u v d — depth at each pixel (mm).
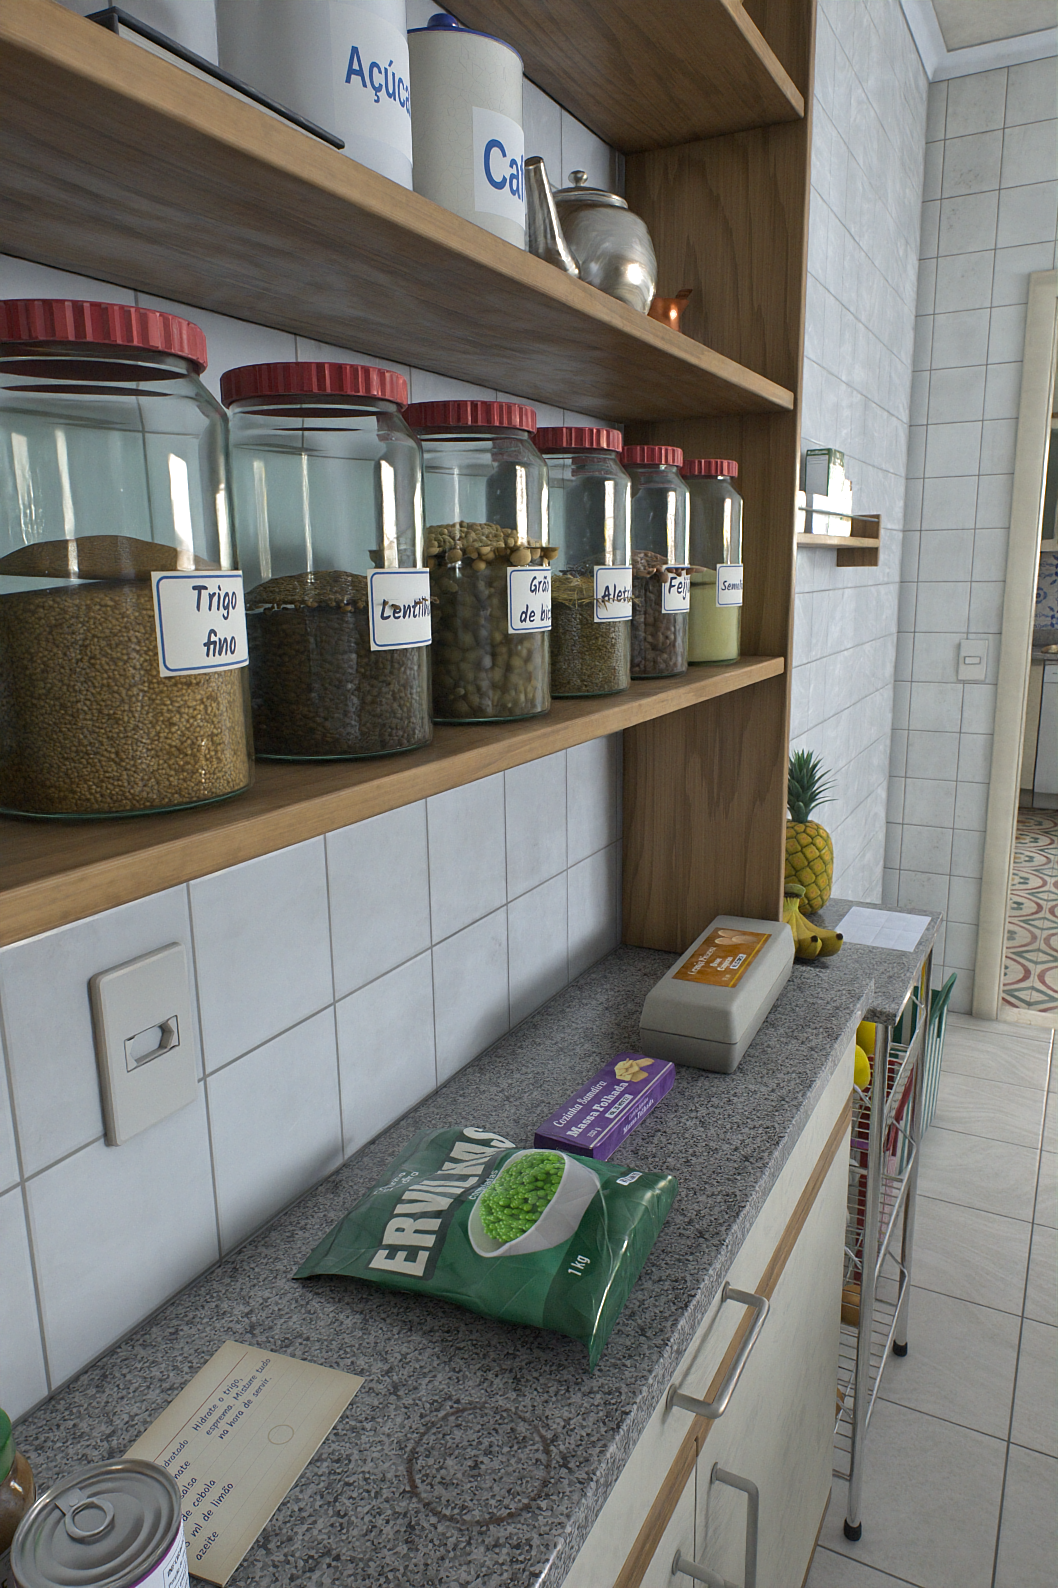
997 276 2921
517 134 728
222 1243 799
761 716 1295
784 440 1218
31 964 630
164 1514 493
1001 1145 2597
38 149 434
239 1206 812
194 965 748
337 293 666
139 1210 723
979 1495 1625
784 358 1201
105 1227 698
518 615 733
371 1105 958
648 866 1407
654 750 1371
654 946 1426
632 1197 767
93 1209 687
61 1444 631
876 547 2361
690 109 1114
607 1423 640
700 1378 835
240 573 506
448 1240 747
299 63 570
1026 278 2889
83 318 431
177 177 467
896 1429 1751
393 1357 697
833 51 2019
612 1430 635
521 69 731
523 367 921
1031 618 3044
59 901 390
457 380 979
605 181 1212
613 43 971
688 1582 857
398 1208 788
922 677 3218
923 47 2741
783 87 1071
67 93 384
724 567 1136
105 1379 682
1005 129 2846
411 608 612
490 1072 1089
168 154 441
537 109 1064
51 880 387
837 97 2074
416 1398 662
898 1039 2781
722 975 1146
